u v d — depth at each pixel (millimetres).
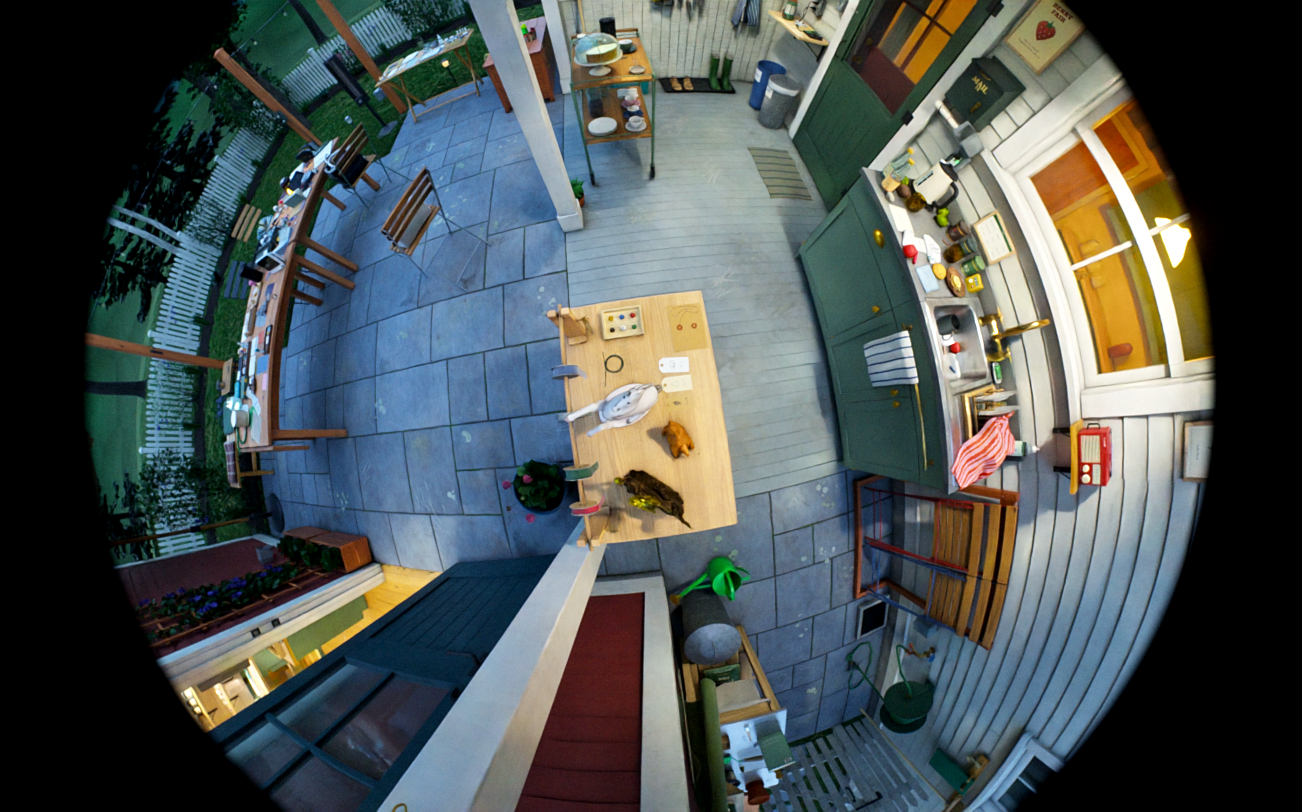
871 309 1196
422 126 2083
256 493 1536
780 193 1906
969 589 783
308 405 1707
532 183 1918
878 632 1493
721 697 939
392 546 1584
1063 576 363
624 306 958
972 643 716
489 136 2010
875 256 1083
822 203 1906
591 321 952
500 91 1784
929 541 1258
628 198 1890
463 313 1790
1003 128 442
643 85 1949
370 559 1518
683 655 1345
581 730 530
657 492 848
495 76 1614
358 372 1744
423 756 142
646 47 1717
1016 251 627
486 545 1608
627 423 894
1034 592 479
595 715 597
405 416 1705
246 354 994
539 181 1920
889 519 1618
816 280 1630
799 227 1871
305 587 966
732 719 826
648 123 1535
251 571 824
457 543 1604
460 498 1648
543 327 1775
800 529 1624
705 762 516
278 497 1585
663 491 856
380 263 1857
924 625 1122
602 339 945
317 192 1254
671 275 1815
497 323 1779
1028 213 511
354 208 1955
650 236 1850
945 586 935
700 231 1856
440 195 1928
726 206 1885
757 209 1885
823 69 1245
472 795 110
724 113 2029
